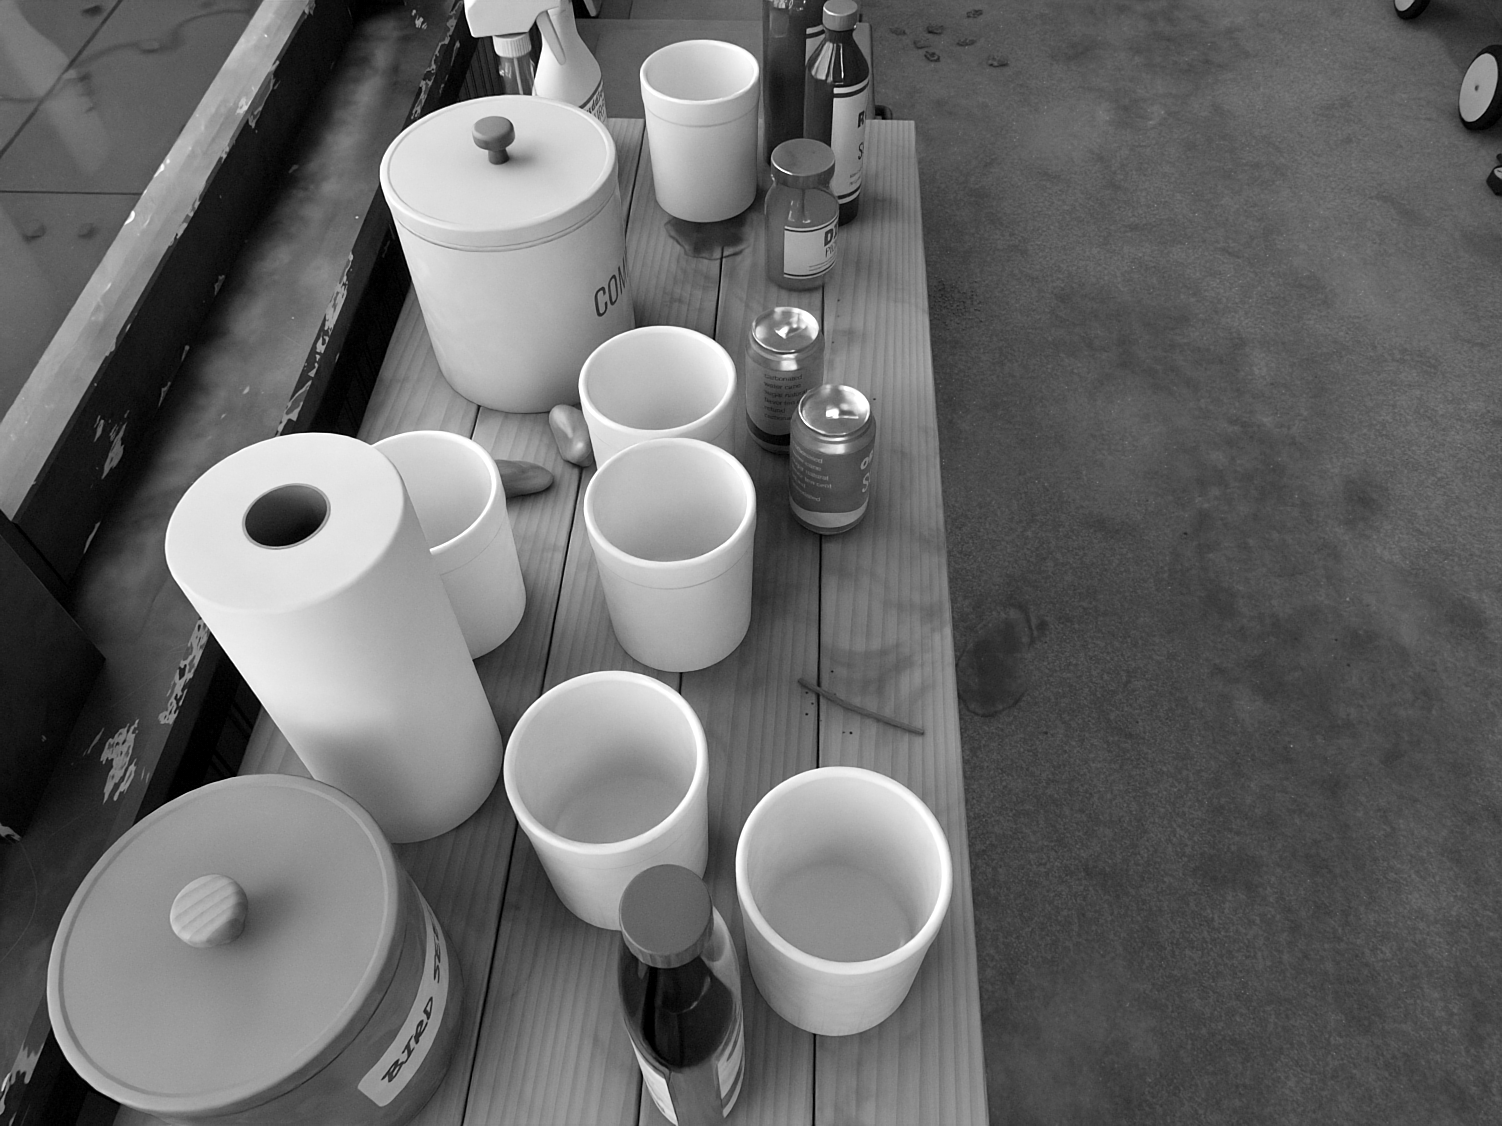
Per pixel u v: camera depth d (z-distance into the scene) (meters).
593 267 0.943
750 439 1.007
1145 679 1.829
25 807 0.700
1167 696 1.810
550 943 0.736
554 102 0.976
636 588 0.776
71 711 0.742
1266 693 1.812
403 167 0.921
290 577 0.567
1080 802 1.700
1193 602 1.921
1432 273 2.439
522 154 0.930
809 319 0.926
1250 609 1.911
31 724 0.703
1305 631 1.883
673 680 0.856
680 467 0.835
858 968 0.587
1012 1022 1.509
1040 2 3.168
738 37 1.645
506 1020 0.707
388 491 0.601
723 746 0.822
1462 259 2.467
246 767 0.815
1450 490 2.067
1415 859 1.641
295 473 0.609
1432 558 1.973
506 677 0.859
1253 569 1.962
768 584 0.910
